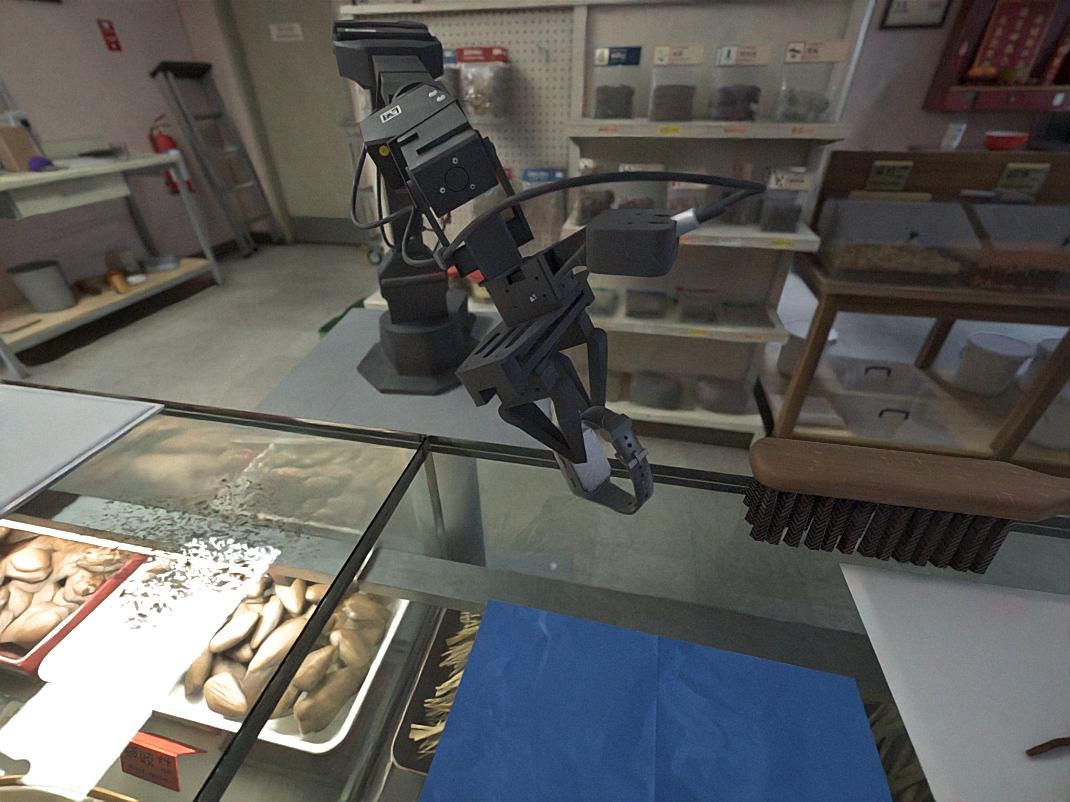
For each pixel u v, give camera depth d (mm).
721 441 1884
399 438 622
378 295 1946
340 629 453
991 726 239
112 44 3088
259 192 4062
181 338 2760
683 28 1450
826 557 1453
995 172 1486
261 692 419
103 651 443
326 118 3772
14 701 610
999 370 1896
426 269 692
